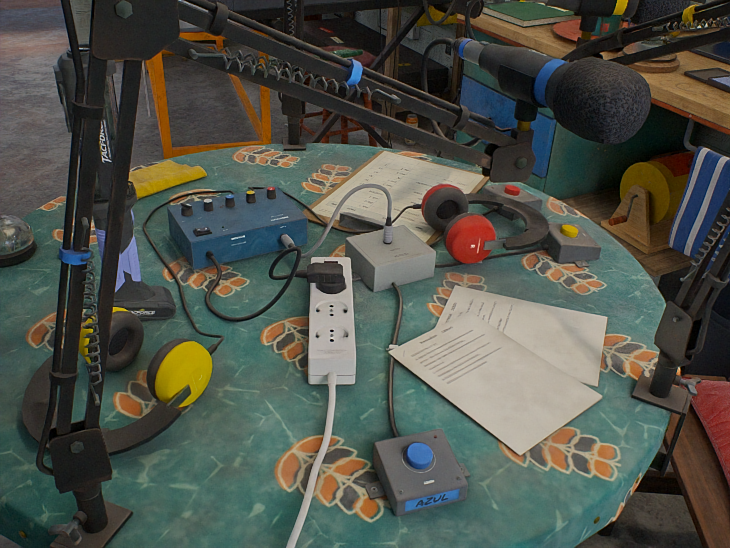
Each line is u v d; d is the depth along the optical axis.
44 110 3.639
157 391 0.793
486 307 1.013
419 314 0.997
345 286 0.975
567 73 0.572
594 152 2.256
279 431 0.803
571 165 2.235
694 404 1.296
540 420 0.827
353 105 0.571
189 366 0.796
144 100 3.810
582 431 0.820
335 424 0.815
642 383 0.883
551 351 0.936
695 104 1.633
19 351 0.902
